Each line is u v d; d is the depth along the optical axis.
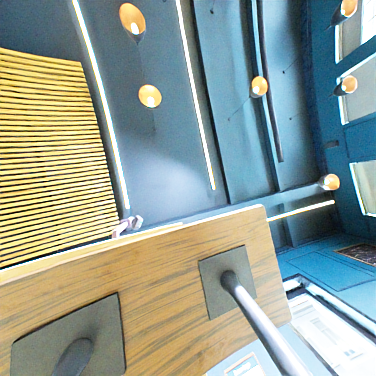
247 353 1.710
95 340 0.460
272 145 3.415
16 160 2.044
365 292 2.245
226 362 1.674
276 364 0.332
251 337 0.599
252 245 0.625
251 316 0.408
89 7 2.729
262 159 3.518
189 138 3.067
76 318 0.450
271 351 0.343
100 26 2.750
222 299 0.567
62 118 2.188
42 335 0.434
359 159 3.262
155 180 2.843
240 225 0.615
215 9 3.357
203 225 0.573
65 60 2.248
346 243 3.363
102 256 0.479
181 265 0.543
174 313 0.529
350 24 3.266
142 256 0.510
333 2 3.430
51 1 2.604
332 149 3.614
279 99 3.726
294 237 3.434
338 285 2.363
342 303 2.112
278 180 3.409
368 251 3.048
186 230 0.554
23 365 0.426
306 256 3.083
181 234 0.549
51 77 2.193
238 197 3.297
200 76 3.203
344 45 3.332
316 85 3.723
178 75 3.074
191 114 3.106
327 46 3.506
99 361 0.462
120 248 0.494
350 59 3.219
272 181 3.559
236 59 3.454
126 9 1.917
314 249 3.278
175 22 3.112
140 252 0.509
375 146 3.060
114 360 0.471
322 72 3.602
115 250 0.490
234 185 3.287
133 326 0.495
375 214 3.353
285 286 2.508
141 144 2.810
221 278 0.565
